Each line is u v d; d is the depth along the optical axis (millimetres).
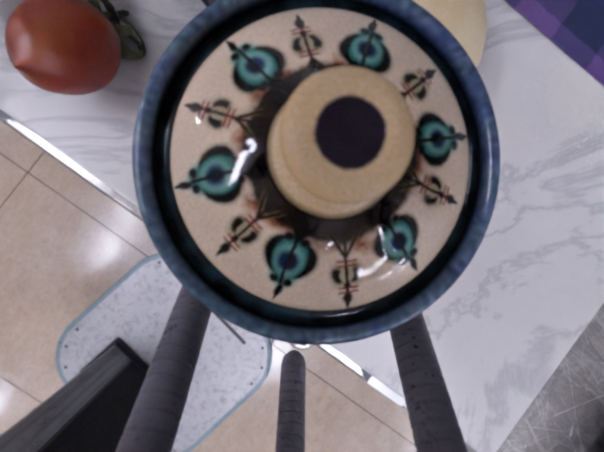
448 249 112
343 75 65
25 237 1126
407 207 92
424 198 94
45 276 1135
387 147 66
